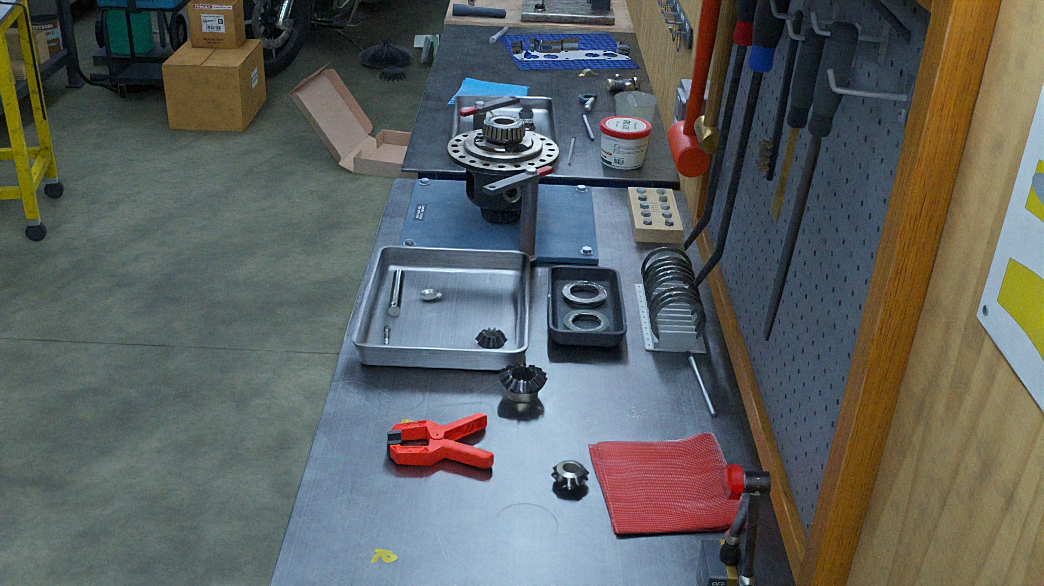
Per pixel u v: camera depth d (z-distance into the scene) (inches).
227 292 133.54
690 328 59.54
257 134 182.22
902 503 32.94
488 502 47.63
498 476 49.28
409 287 64.57
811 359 40.95
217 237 146.95
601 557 44.82
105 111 189.44
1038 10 25.28
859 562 36.68
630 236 72.50
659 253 70.41
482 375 56.66
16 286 132.45
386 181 166.62
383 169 167.57
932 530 30.47
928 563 30.62
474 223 72.12
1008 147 26.70
